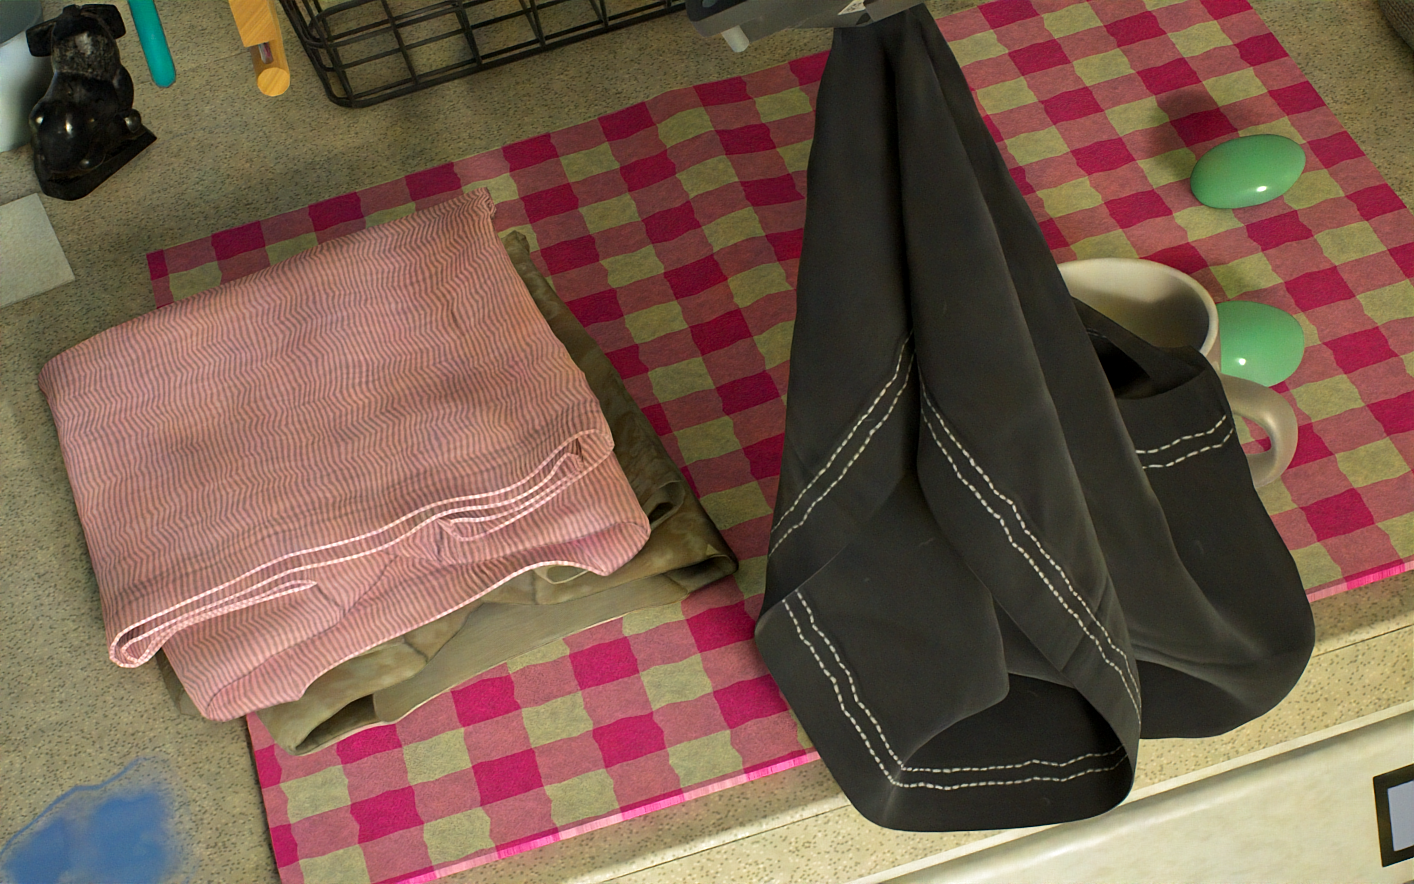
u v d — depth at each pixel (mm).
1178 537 1181
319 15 1644
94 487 1361
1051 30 1515
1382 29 1474
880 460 1106
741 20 998
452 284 1403
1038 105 1472
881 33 1078
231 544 1307
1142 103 1458
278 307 1416
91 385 1404
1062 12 1525
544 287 1410
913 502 1134
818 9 1024
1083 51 1497
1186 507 1180
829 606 1148
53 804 1249
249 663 1260
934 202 1072
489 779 1212
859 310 1093
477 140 1541
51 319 1496
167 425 1378
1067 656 1107
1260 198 1372
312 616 1275
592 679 1242
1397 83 1441
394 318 1399
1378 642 1192
